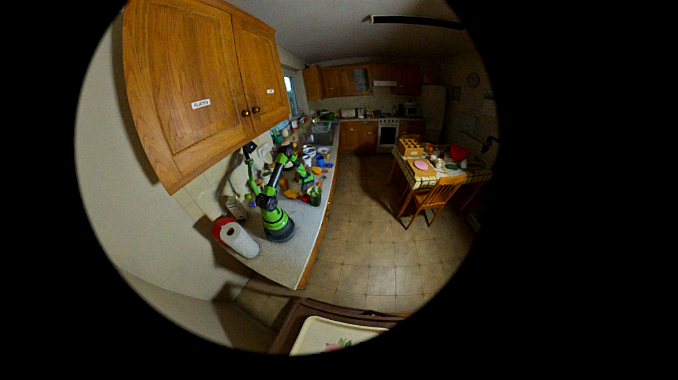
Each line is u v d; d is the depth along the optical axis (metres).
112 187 0.147
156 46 0.153
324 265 0.820
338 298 0.449
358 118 2.421
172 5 0.128
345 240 1.032
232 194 0.793
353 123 2.498
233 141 0.479
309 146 1.519
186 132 0.298
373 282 0.469
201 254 0.457
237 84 0.483
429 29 0.433
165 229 0.326
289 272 0.346
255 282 0.709
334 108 3.091
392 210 1.120
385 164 2.047
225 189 0.743
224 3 0.288
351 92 2.462
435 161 0.744
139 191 0.260
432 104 1.346
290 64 1.753
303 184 0.712
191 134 0.316
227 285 0.514
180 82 0.258
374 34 1.002
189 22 0.212
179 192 0.451
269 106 0.720
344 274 0.660
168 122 0.243
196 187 0.551
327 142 1.957
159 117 0.217
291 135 1.657
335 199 1.699
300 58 2.224
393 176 1.583
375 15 0.587
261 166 1.119
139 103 0.154
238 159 0.873
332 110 3.139
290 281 0.303
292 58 1.836
